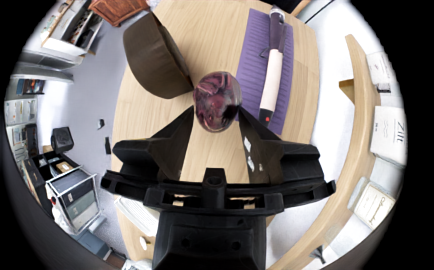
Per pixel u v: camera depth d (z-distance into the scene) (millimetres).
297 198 58
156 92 128
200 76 202
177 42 188
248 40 178
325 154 172
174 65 99
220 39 184
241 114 106
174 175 92
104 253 1344
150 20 76
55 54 376
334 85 147
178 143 92
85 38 624
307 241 75
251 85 197
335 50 112
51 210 489
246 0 150
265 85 168
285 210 243
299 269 90
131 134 228
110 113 974
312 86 188
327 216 67
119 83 915
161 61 94
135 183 70
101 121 962
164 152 72
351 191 56
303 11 163
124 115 221
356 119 55
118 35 799
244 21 170
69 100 959
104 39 800
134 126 224
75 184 785
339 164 130
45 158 740
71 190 700
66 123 1024
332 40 107
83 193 880
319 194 52
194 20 175
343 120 130
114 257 1387
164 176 73
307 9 136
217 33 181
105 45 821
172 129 86
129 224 283
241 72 194
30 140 955
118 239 1386
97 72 890
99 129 1011
